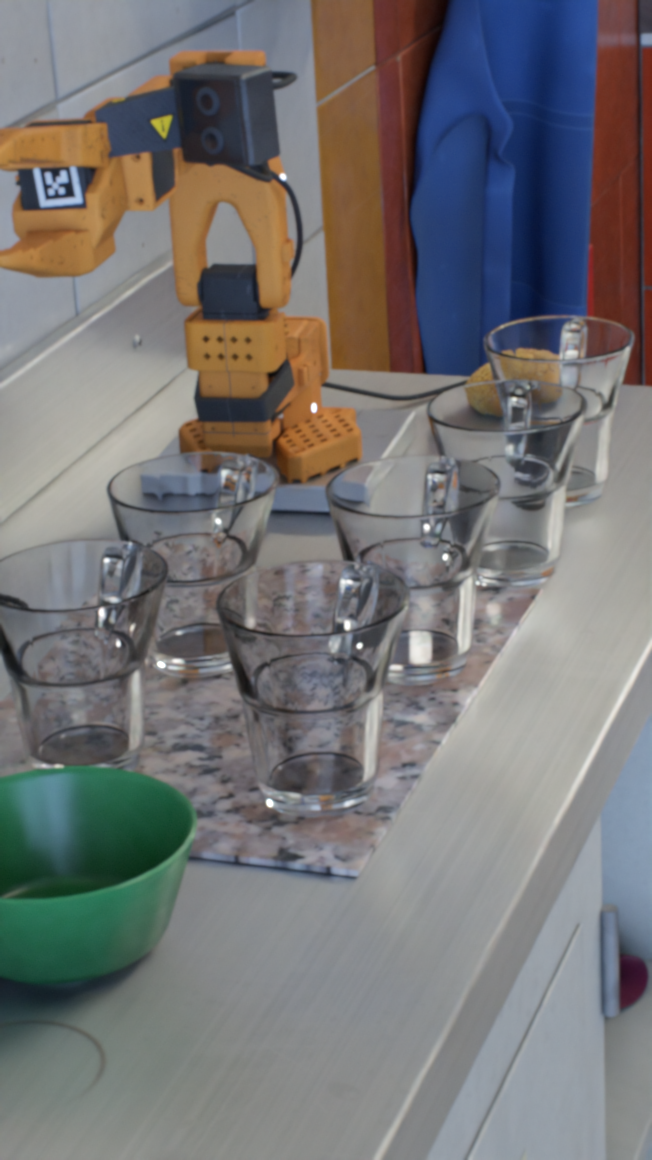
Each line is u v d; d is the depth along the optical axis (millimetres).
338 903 1069
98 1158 911
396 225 2221
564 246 2362
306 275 2011
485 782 1162
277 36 1910
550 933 1169
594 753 1185
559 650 1291
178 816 1051
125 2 1644
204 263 1444
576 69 2296
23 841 1079
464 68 2212
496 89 2351
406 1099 935
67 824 1083
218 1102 939
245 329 1428
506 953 1052
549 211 2361
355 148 2102
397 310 2242
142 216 1697
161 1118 932
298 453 1480
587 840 1228
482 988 1019
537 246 2398
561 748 1189
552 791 1150
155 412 1669
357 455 1512
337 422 1526
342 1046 969
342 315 2103
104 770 1078
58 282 1581
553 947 1177
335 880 1087
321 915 1060
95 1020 995
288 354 1510
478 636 1303
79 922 987
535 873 1089
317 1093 941
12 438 1500
